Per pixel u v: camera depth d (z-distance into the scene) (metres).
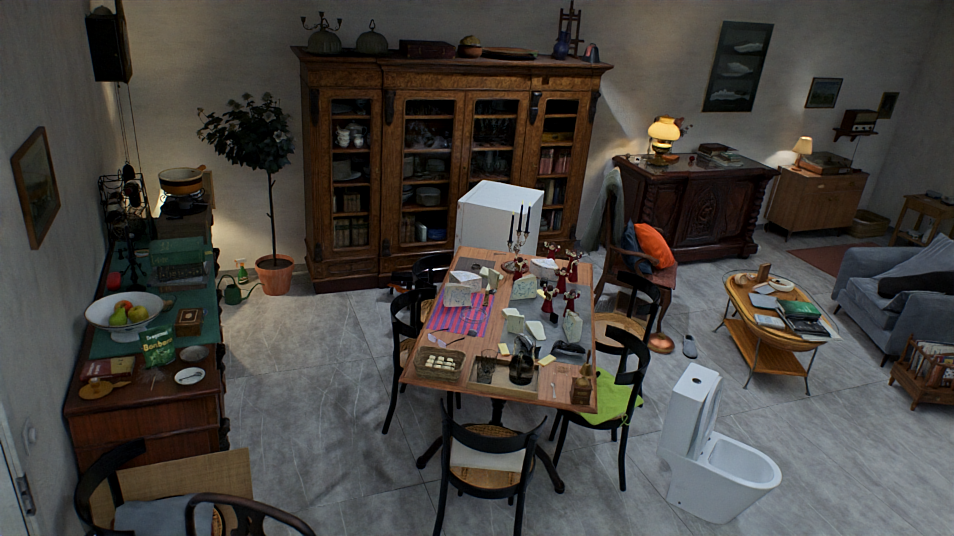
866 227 7.212
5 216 1.929
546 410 3.997
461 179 5.102
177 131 4.621
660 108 6.076
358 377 4.148
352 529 3.055
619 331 3.486
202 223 3.550
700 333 5.028
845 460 3.796
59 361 2.364
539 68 4.879
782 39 6.254
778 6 6.070
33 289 2.135
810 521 3.337
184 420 2.507
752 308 4.420
